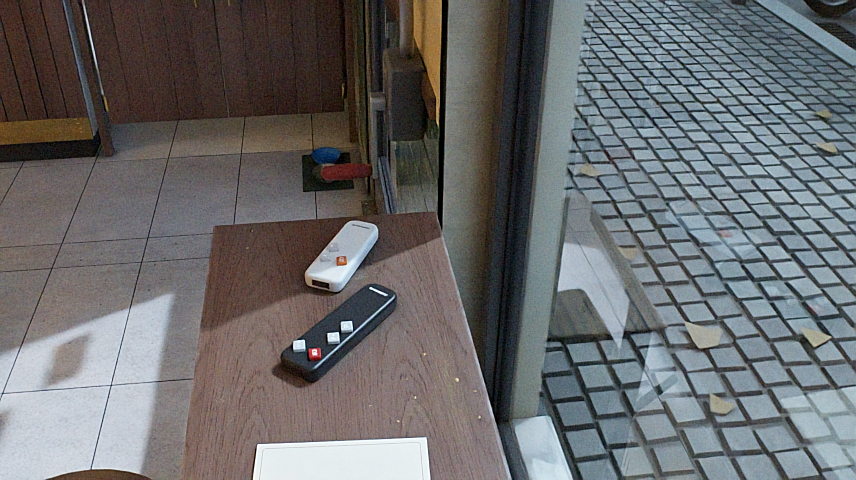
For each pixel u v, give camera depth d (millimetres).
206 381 882
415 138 1320
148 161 3347
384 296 978
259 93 3334
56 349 2384
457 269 1323
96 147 3407
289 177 3248
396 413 847
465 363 911
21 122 3209
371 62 2794
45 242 2848
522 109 1111
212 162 3344
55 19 3006
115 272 2706
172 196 3117
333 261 1037
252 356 916
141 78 3226
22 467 2014
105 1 3037
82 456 2050
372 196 3133
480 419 841
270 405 854
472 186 1238
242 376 889
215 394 866
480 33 1102
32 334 2438
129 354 2372
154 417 2167
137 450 2071
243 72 3274
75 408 2188
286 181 3221
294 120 3678
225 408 849
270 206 3064
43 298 2584
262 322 966
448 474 781
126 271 2712
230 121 3664
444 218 1263
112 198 3100
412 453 797
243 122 3656
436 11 1122
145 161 3346
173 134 3552
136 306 2558
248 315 976
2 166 3303
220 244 1100
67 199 3091
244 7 3127
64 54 3085
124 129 3590
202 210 3036
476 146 1200
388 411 849
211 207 3054
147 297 2597
